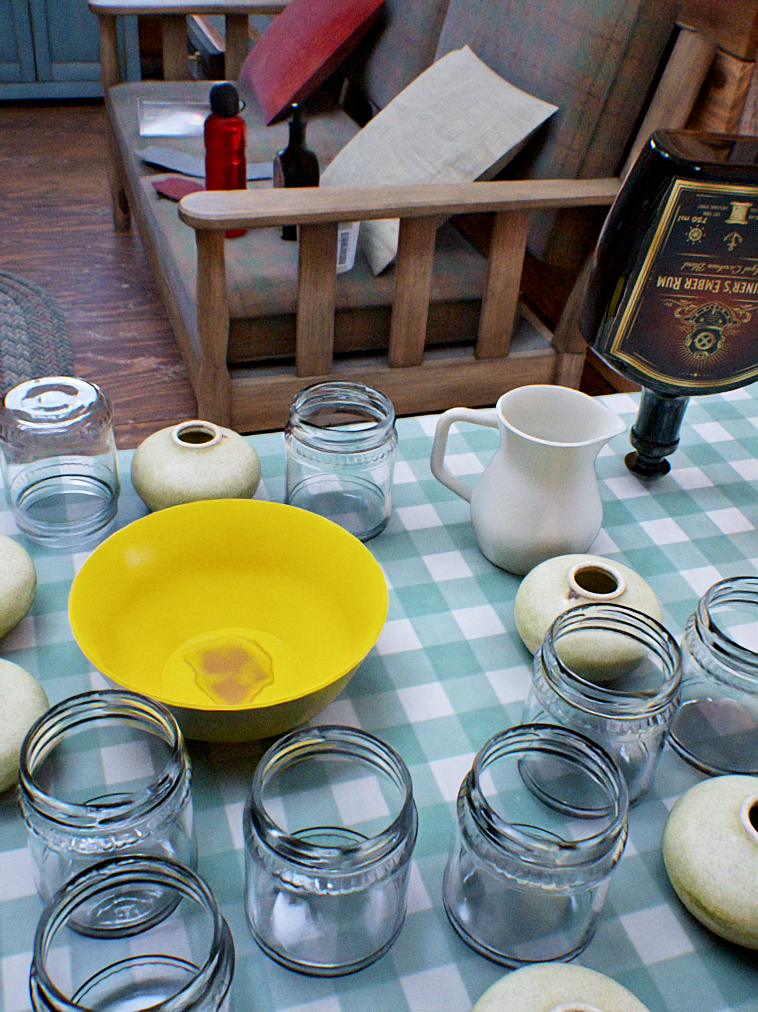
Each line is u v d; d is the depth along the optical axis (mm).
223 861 456
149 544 549
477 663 566
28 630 562
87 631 493
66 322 2440
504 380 1851
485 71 1850
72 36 3606
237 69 2744
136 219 2394
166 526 554
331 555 555
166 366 2306
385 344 1786
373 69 2418
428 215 1594
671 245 586
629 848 476
